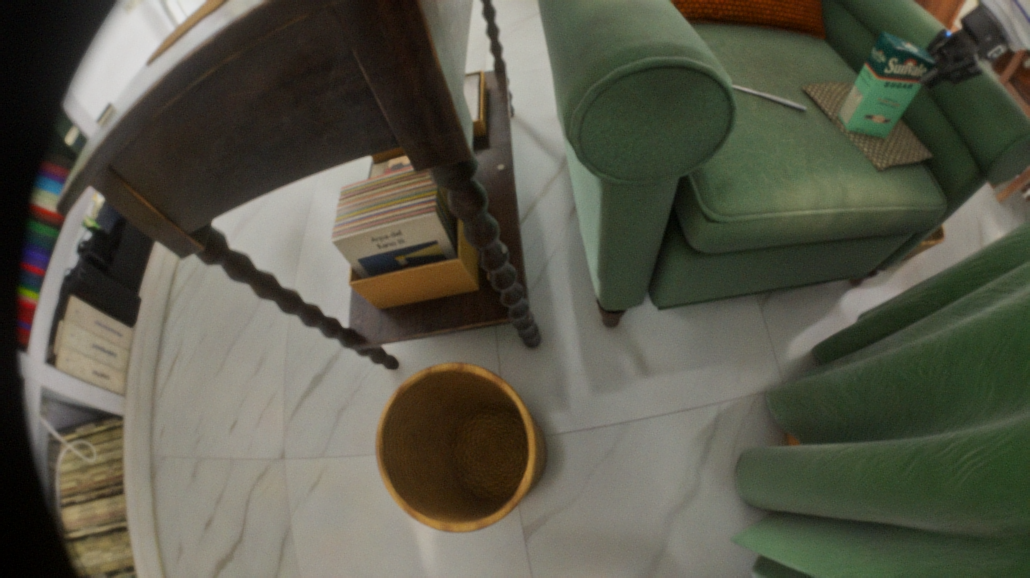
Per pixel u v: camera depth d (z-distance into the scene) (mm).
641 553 675
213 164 198
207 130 169
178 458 695
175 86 107
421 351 824
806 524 500
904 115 509
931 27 358
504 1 1435
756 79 514
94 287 509
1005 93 285
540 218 943
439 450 699
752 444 747
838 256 614
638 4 252
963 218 981
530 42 1258
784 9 532
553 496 718
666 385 795
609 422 770
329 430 756
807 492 433
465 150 281
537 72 1174
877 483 308
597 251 540
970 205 1008
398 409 543
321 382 797
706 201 437
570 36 273
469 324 654
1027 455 145
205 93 142
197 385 782
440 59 203
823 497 400
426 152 272
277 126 200
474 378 590
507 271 513
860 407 463
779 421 695
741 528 686
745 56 542
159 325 838
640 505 711
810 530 469
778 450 556
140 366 721
